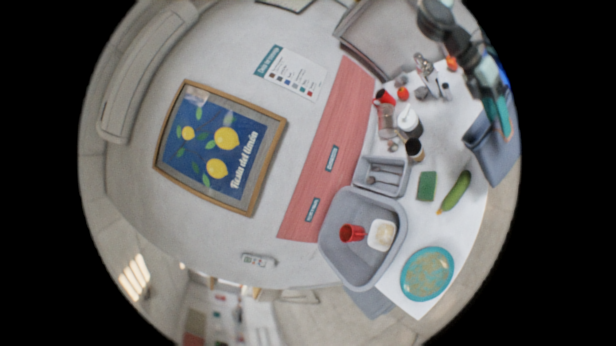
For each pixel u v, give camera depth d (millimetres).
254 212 471
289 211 508
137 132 268
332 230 525
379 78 675
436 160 273
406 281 170
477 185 96
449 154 224
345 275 298
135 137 263
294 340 654
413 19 166
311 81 523
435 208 226
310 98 524
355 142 598
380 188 482
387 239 337
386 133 494
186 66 343
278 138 472
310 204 536
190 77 359
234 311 1316
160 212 324
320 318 852
